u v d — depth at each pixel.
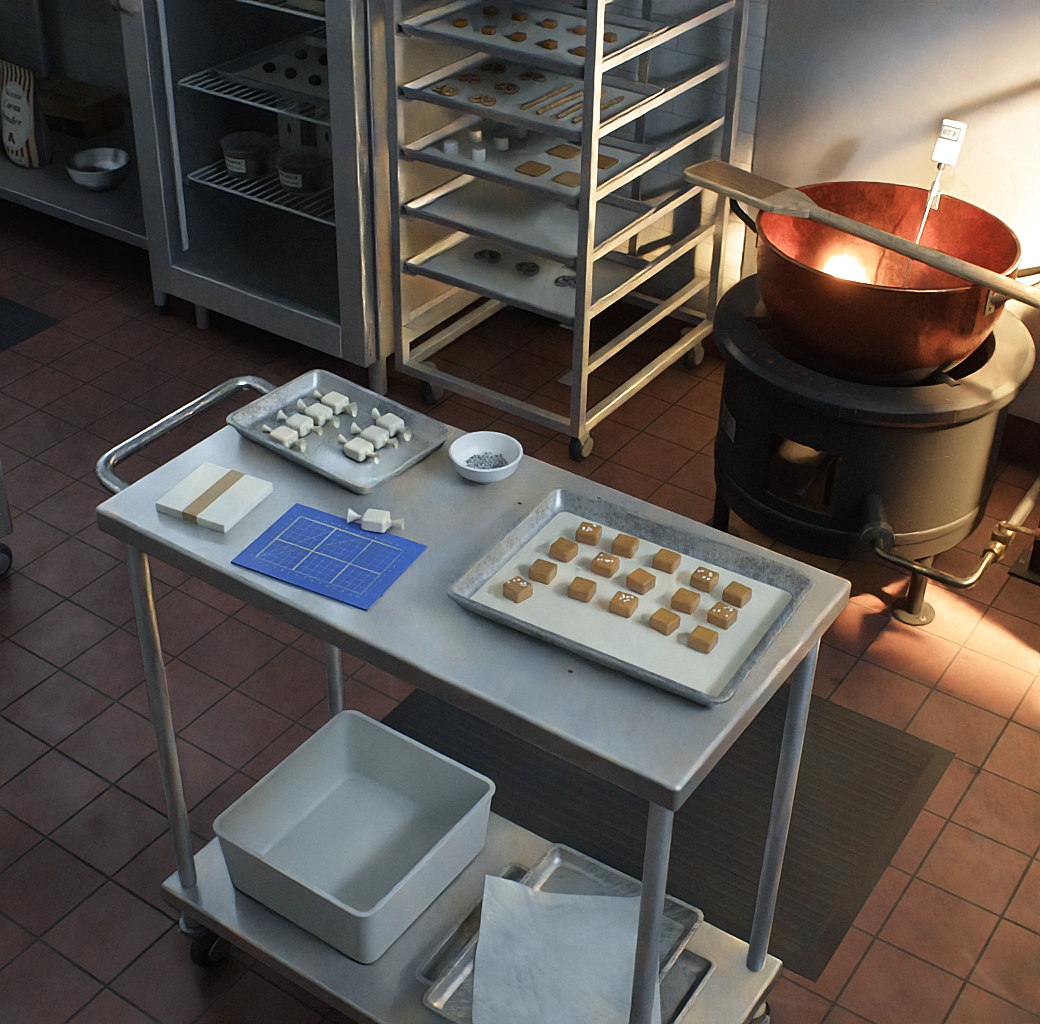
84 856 2.492
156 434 1.956
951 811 2.616
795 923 2.403
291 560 1.737
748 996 2.052
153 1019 2.234
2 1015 2.230
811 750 2.727
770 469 3.180
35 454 3.477
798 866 2.501
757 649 1.618
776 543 3.252
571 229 3.308
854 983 2.315
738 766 2.691
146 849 2.509
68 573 3.115
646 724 1.531
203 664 2.894
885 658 2.948
